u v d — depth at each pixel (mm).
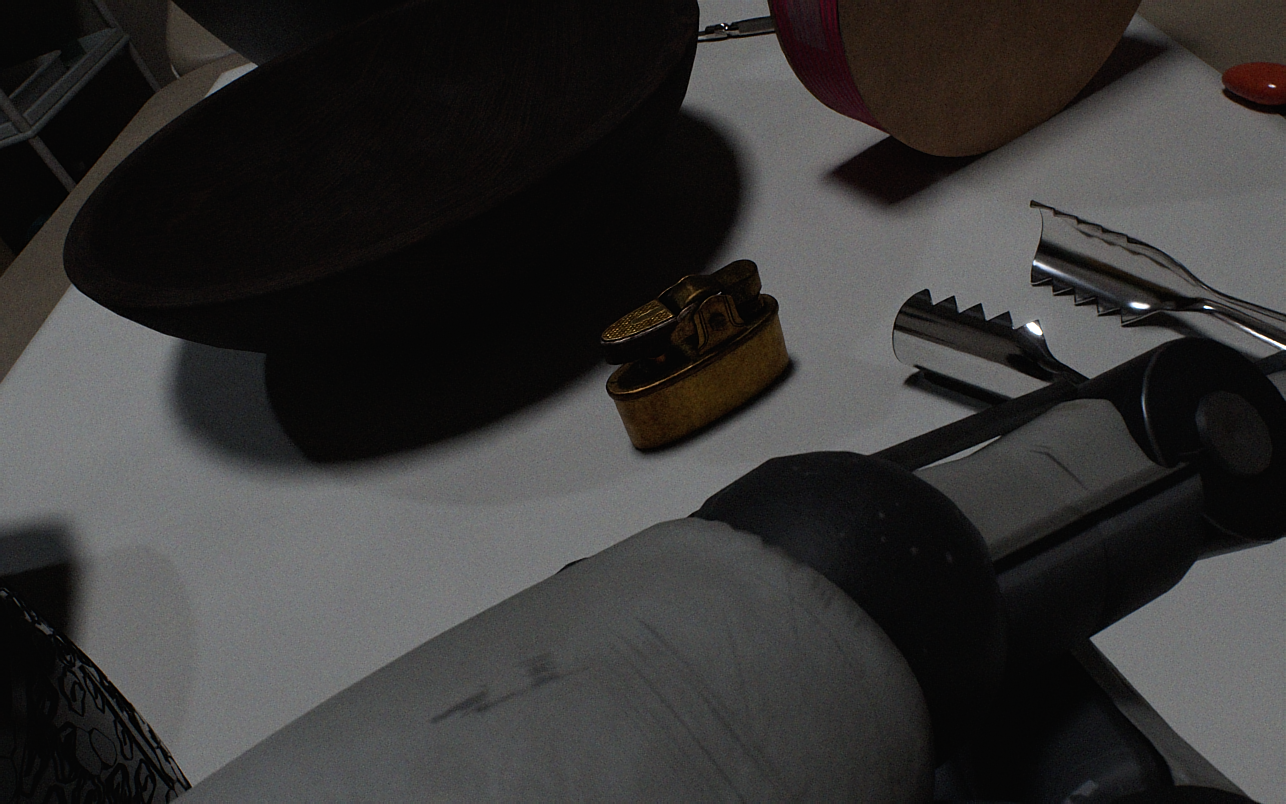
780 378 281
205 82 719
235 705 251
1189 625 190
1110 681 62
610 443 282
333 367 361
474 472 291
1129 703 58
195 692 258
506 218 269
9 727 118
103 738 137
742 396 274
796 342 291
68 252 333
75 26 1998
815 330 292
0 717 118
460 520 277
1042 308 269
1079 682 57
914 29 293
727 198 366
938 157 343
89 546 323
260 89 434
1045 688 58
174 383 389
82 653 154
